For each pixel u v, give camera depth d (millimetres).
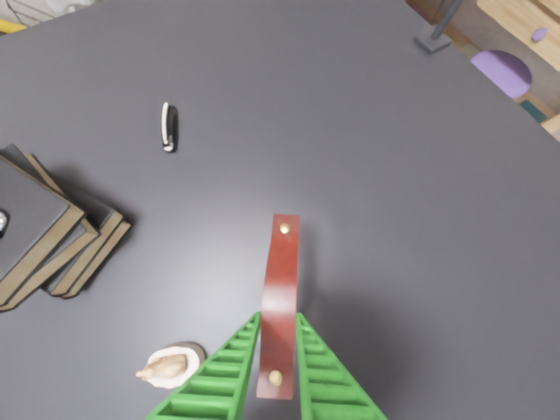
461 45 1364
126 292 347
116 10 538
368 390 308
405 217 381
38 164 342
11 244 248
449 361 318
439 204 388
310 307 340
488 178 402
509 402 303
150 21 526
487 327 330
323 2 544
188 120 442
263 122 440
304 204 389
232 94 461
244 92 462
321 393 105
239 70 480
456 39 1362
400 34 510
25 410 302
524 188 396
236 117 444
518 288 346
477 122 438
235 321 334
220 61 488
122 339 328
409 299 342
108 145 426
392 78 472
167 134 403
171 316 337
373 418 93
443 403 303
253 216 383
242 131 434
